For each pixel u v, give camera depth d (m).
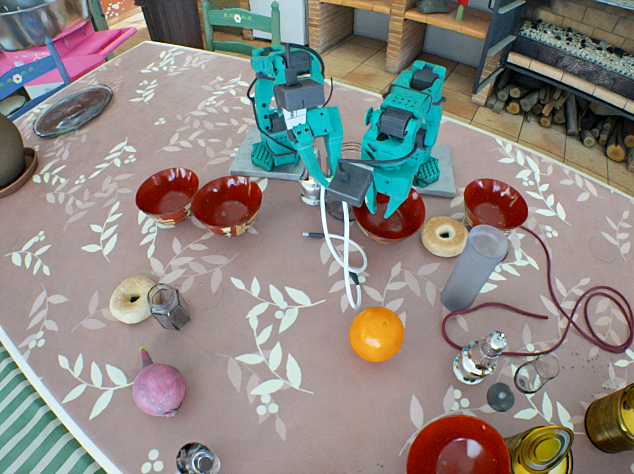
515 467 0.341
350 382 0.480
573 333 0.514
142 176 0.742
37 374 0.454
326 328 0.531
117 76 1.073
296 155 0.727
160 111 0.908
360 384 0.478
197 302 0.555
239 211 0.660
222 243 0.628
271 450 0.422
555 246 0.626
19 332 0.496
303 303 0.557
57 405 0.428
